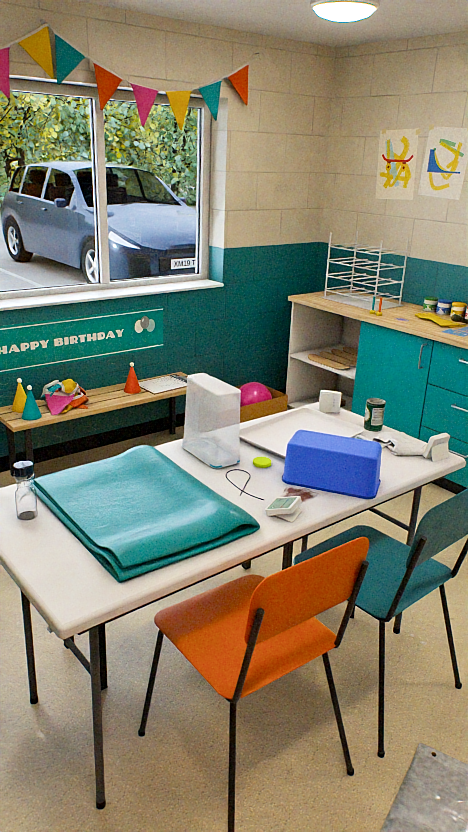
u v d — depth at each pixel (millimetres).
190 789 1917
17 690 2235
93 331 3777
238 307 4392
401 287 4035
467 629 2607
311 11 3198
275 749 2052
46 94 3406
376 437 2390
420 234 4013
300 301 4161
